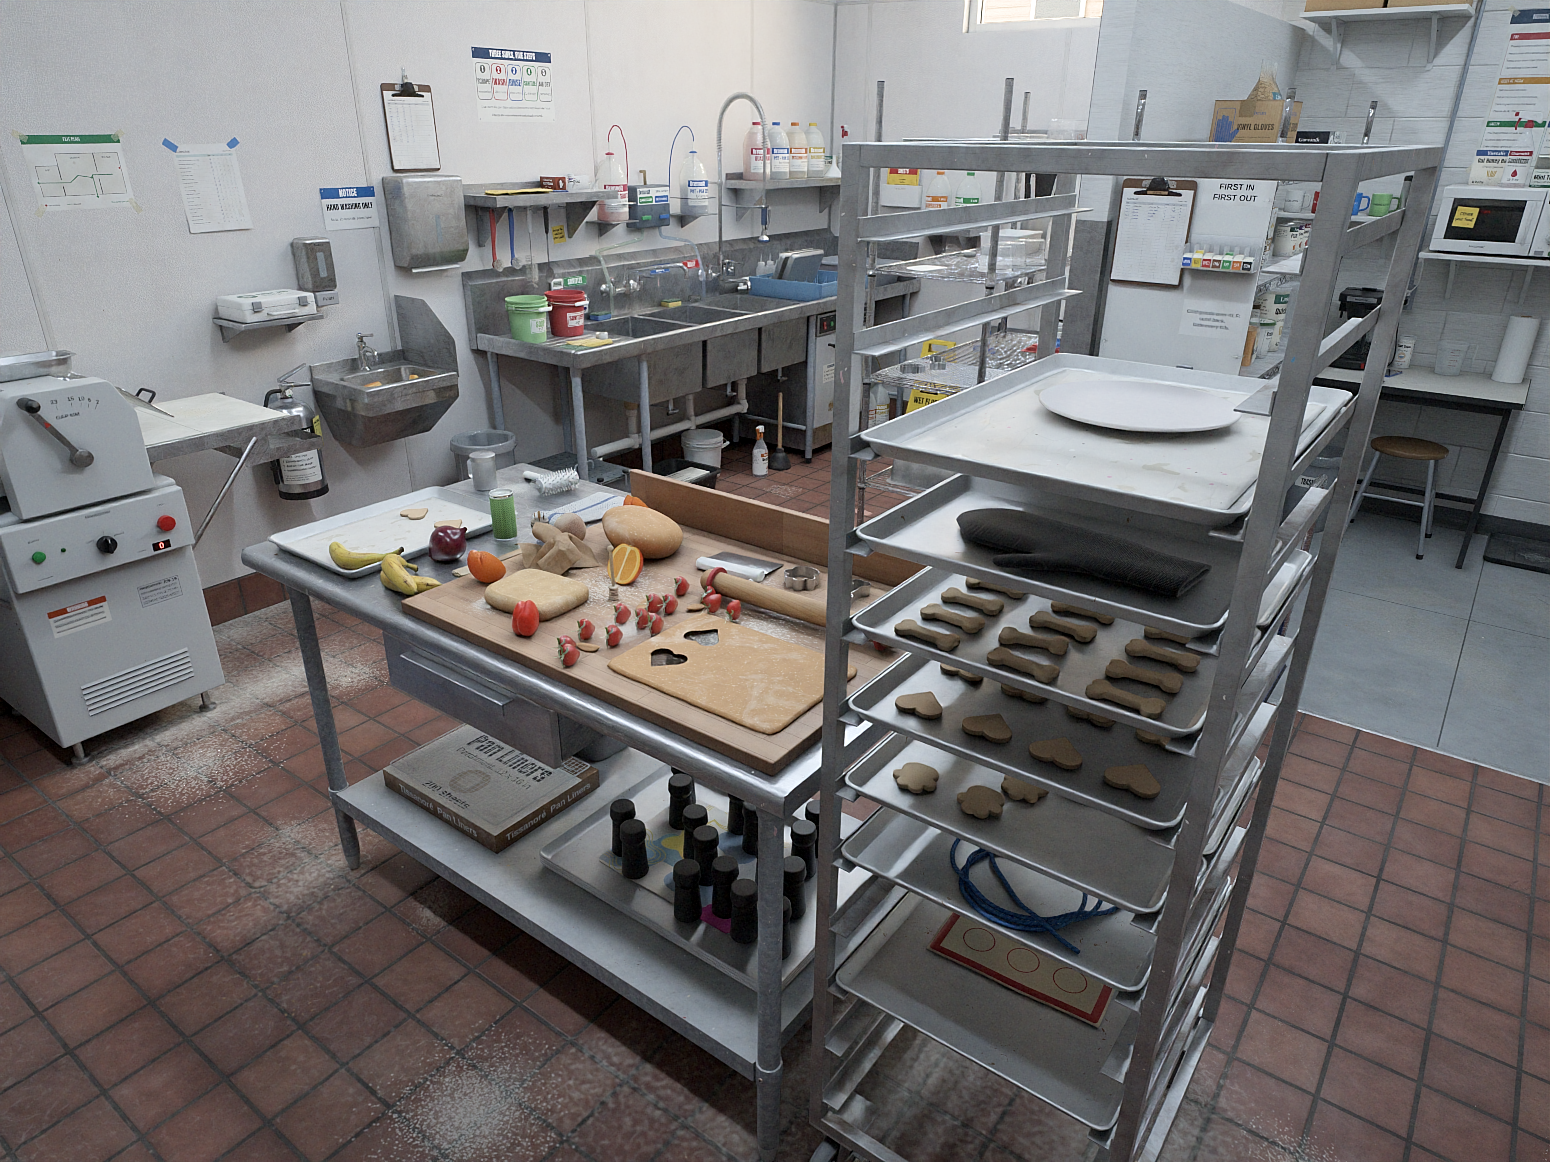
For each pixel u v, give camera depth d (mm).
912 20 5695
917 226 1248
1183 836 1152
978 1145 1913
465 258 4240
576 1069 2061
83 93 3112
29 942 2368
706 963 1995
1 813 2808
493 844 2283
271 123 3576
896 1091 2019
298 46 3584
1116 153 957
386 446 4277
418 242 4011
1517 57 4220
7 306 3094
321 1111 1968
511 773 2487
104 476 2810
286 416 3270
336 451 4098
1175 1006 1576
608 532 2100
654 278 5236
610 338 4508
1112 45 3054
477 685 1824
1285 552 1267
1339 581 4333
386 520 2394
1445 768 3062
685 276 4998
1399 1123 1963
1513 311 4507
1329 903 2522
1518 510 4739
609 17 4645
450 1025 2159
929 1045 2121
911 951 1704
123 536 2880
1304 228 3893
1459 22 4296
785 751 1483
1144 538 1350
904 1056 2096
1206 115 3782
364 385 4008
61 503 2742
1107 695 1210
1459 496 4800
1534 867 2652
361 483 4226
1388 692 3476
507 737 1837
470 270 4390
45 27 2996
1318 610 1588
